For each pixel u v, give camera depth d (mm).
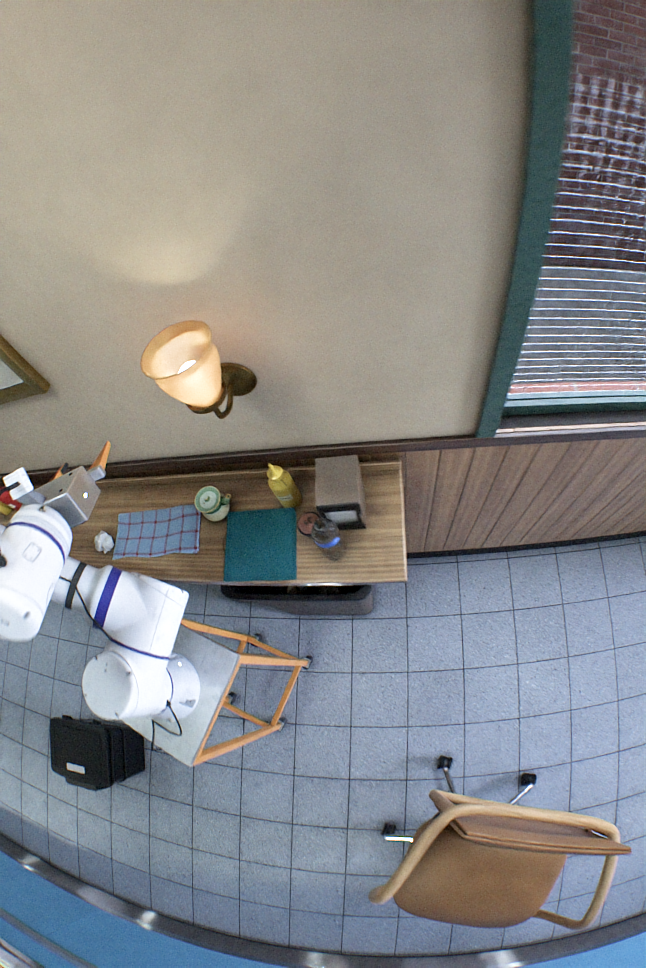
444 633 1780
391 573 959
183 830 1493
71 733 1523
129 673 762
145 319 651
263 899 1257
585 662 1546
